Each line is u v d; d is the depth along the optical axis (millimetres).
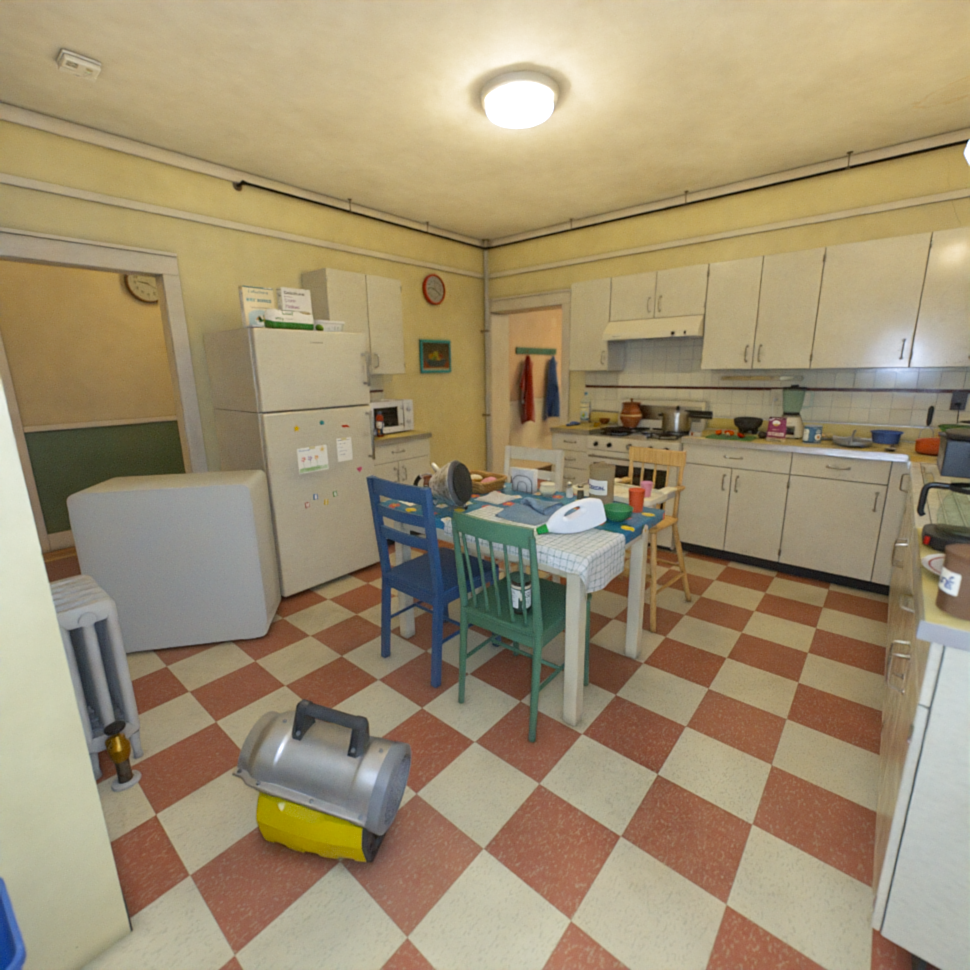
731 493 3413
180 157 2939
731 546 3478
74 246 2635
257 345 2687
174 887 1367
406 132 2720
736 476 3368
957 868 1023
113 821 1572
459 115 2546
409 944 1223
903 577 1980
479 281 5139
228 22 1844
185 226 3032
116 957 1205
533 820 1553
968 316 2690
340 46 1990
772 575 3326
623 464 3835
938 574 1147
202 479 2557
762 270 3546
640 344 4233
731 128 2732
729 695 2126
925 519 1616
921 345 2835
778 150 3023
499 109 2422
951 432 1308
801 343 3212
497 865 1414
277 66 2114
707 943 1216
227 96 2338
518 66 2140
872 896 1206
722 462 3415
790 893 1327
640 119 2617
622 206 4035
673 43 2003
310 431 3003
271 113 2498
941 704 991
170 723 2008
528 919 1275
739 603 2943
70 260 2631
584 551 1772
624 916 1278
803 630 2635
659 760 1781
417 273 4488
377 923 1271
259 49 2001
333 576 3277
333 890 1353
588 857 1433
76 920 1162
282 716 1506
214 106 2424
